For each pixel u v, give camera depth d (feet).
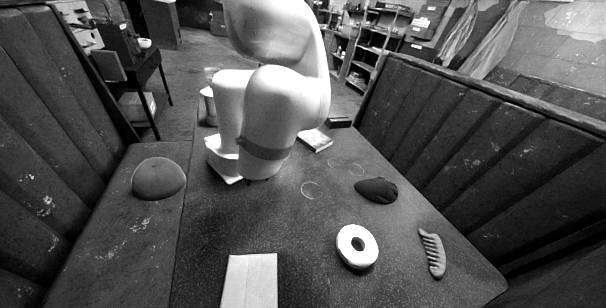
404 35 9.999
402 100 3.675
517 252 2.335
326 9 15.730
